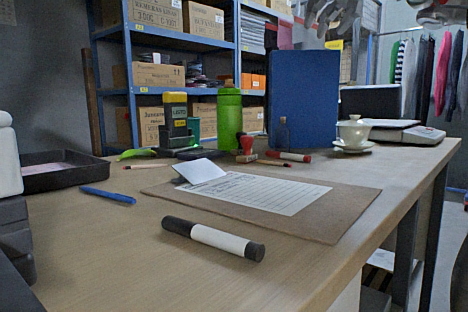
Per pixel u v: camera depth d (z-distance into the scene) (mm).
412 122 1014
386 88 1230
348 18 645
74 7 1914
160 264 263
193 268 256
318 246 291
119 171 626
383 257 1581
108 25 1921
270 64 871
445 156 746
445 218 2331
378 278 1144
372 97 1280
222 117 810
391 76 2671
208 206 396
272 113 876
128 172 616
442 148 854
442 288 1472
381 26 3284
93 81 1945
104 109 2140
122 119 2021
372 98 1282
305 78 858
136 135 1839
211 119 2396
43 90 1840
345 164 661
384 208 390
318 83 861
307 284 231
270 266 257
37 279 243
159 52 2422
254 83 2690
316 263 261
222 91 800
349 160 704
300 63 849
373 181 520
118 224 352
